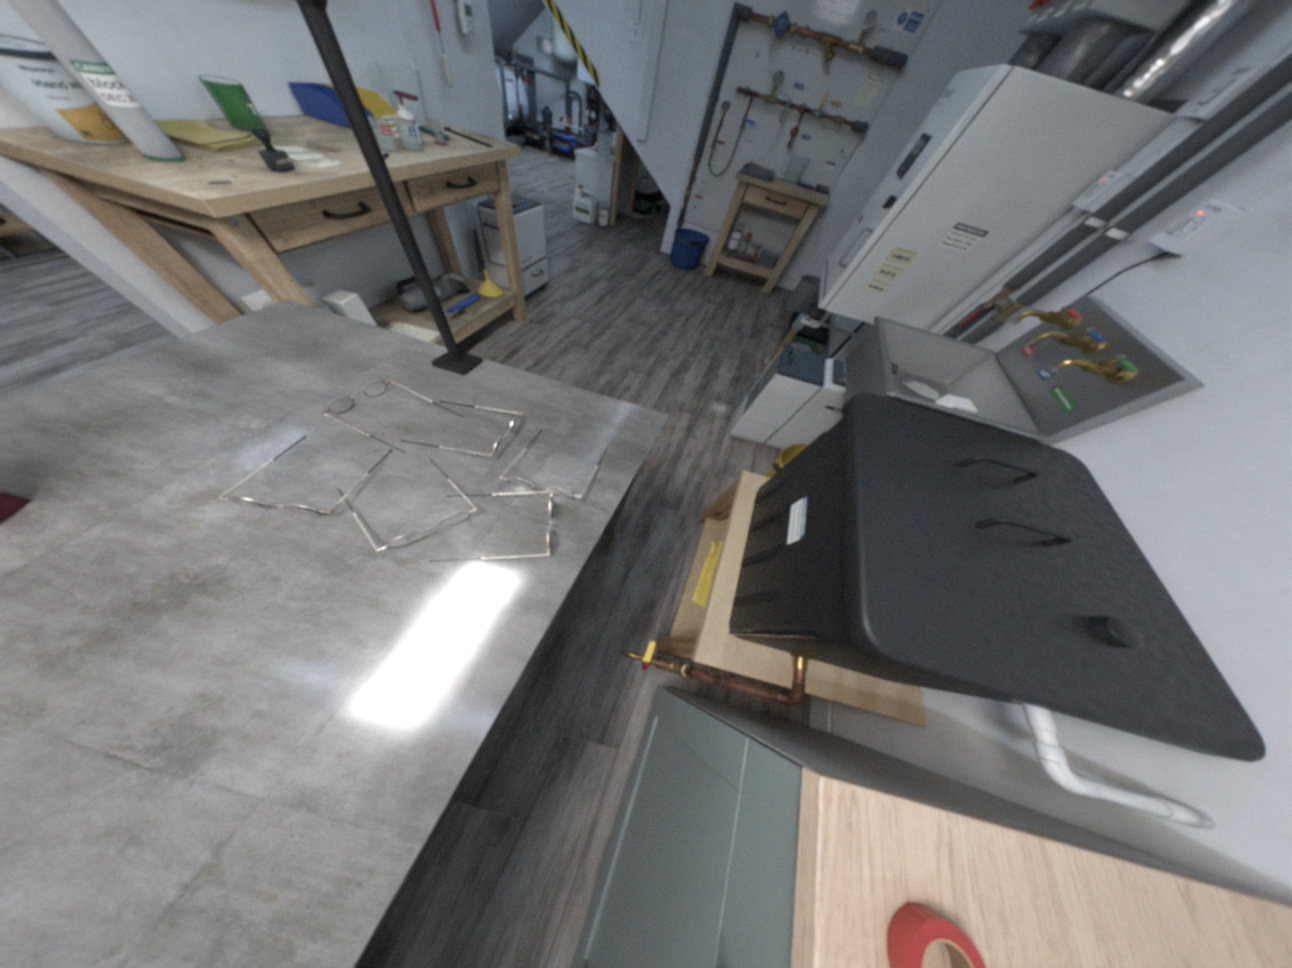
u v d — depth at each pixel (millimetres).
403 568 392
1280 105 605
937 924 245
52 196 766
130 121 668
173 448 427
